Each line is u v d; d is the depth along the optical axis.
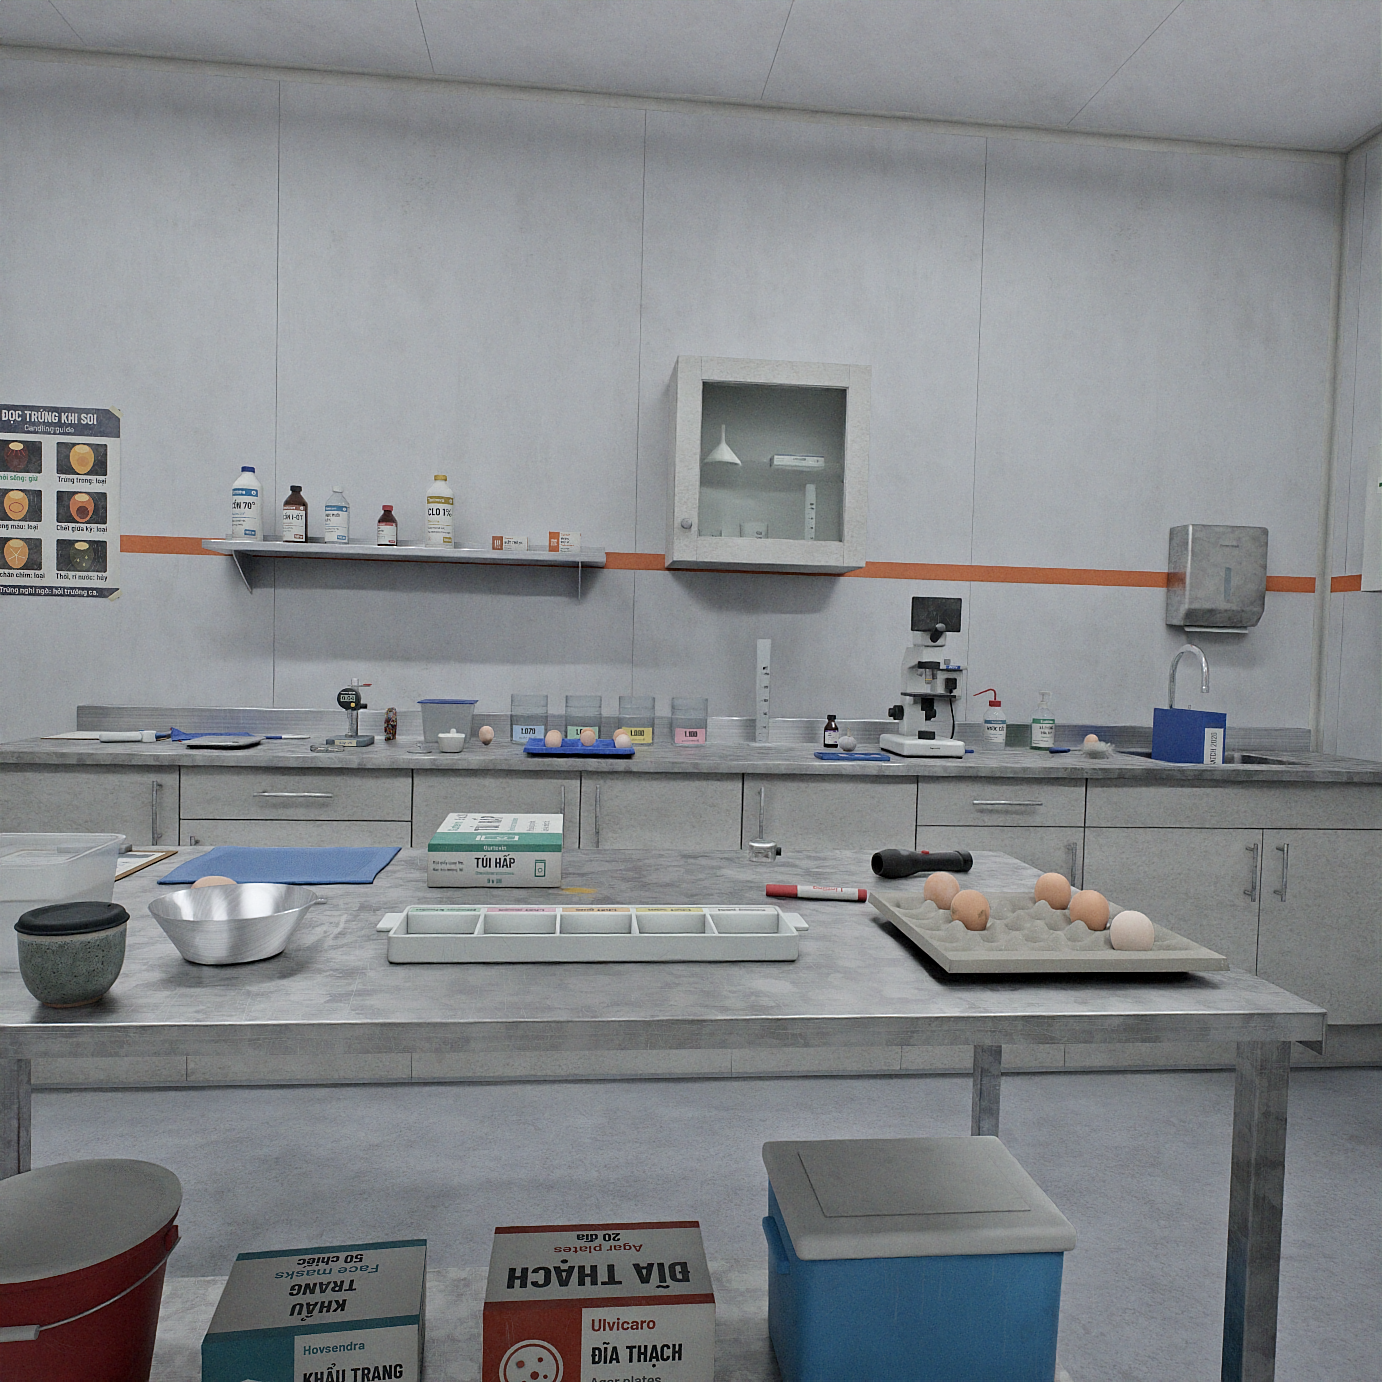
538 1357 1.361
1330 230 3.704
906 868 1.565
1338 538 3.694
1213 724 3.218
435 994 0.998
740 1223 2.241
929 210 3.553
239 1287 1.421
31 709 3.323
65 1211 1.376
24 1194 1.415
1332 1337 1.912
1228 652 3.732
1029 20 2.970
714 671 3.544
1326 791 3.097
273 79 3.315
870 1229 1.357
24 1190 1.425
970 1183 1.476
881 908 1.300
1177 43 3.062
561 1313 1.361
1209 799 3.060
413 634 3.435
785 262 3.510
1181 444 3.681
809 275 3.520
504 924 1.198
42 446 3.291
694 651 3.534
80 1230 1.333
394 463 3.406
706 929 1.207
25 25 3.123
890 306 3.553
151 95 3.282
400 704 3.441
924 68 3.227
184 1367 1.465
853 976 1.088
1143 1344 1.878
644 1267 1.457
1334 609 3.706
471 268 3.405
